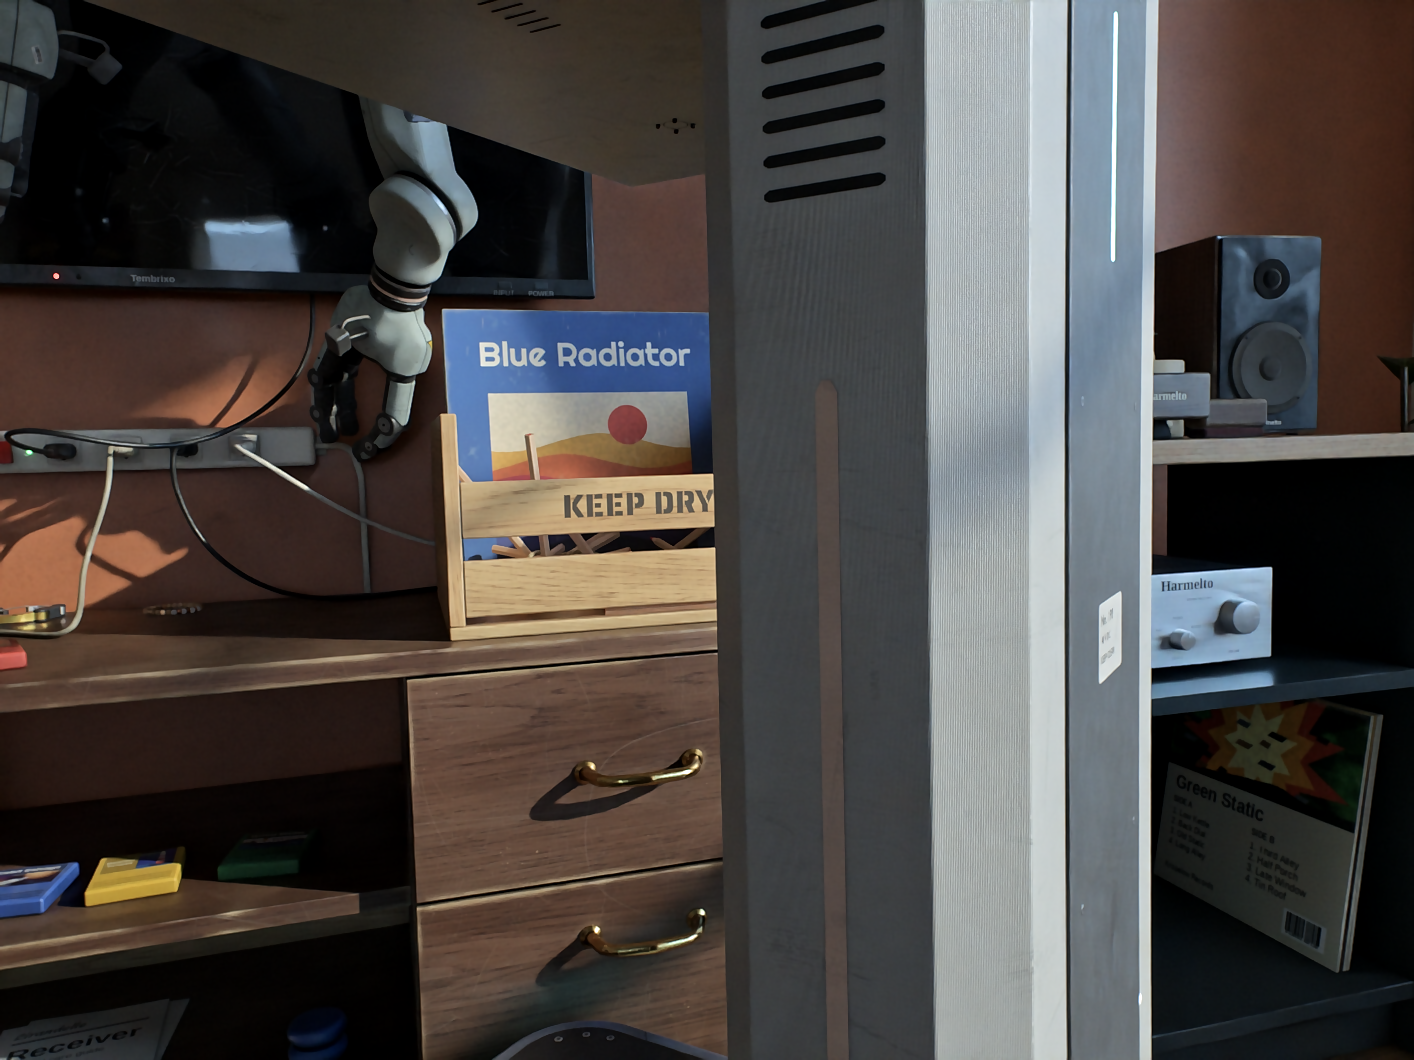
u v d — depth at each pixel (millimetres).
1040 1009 362
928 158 324
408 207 1013
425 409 1323
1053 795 374
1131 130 460
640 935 981
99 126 1135
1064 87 366
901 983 351
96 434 1187
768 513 362
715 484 397
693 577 998
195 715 1268
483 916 936
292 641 962
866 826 353
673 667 973
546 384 1187
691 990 1000
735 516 371
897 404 335
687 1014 1001
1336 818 1323
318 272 1208
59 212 1129
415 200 1010
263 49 545
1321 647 1378
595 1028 898
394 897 941
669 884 986
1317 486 1371
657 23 521
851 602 349
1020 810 348
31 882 944
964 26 324
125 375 1222
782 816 369
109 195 1142
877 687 347
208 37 528
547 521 956
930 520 333
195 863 1013
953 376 331
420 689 906
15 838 1097
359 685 1321
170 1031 1087
